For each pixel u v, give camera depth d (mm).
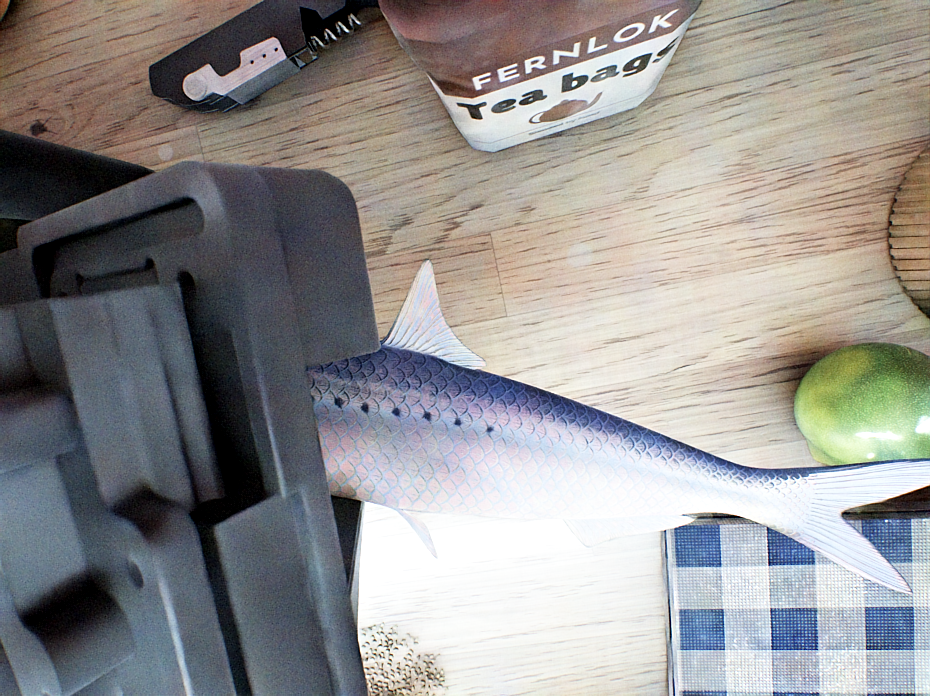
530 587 277
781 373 254
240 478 58
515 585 278
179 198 50
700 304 255
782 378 254
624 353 261
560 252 260
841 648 243
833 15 238
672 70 247
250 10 251
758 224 249
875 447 204
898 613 239
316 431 54
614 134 252
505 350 267
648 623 272
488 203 262
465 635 283
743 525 243
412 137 263
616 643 275
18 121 285
